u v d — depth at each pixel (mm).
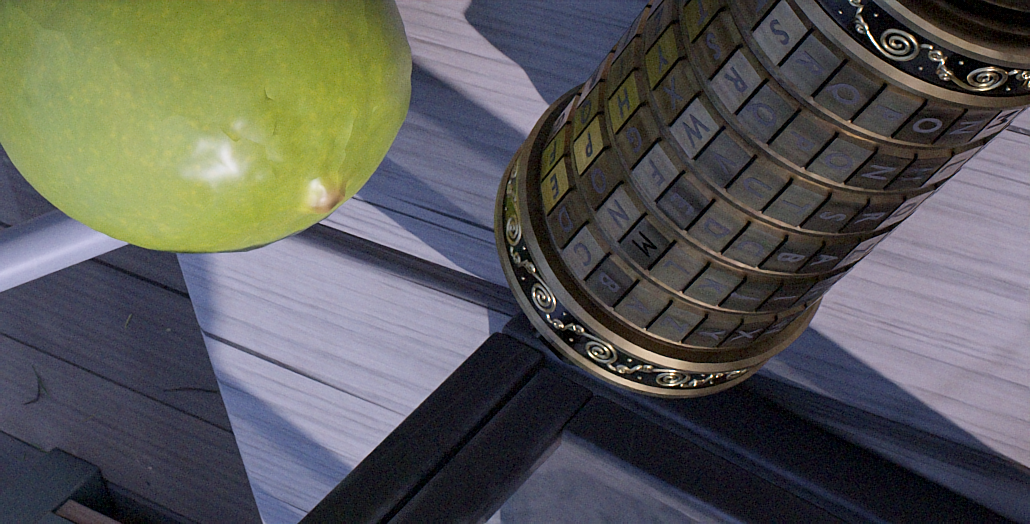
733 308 336
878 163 302
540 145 359
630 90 327
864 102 293
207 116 371
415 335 464
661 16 321
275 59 372
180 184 375
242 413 523
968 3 278
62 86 378
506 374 415
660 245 331
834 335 386
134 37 373
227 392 523
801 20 292
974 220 353
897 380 382
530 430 406
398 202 444
